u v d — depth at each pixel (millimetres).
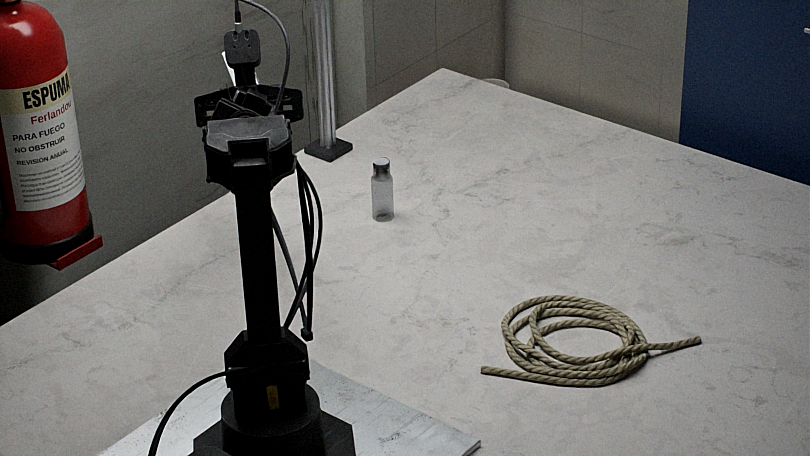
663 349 2247
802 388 2177
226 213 2603
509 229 2540
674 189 2633
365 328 2321
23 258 2494
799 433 2097
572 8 3478
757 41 2658
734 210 2573
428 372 2228
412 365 2243
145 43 2900
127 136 2936
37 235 2474
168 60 2960
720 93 2747
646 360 2239
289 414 2006
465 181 2672
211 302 2387
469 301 2373
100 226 2952
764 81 2682
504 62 3661
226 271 2457
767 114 2706
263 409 2003
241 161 1831
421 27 3364
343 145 2761
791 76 2646
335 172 2708
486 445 2091
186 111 3040
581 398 2170
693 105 2792
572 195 2625
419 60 3395
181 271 2460
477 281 2417
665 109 3436
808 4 2571
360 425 2117
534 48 3591
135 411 2170
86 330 2333
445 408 2159
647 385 2191
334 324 2331
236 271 2456
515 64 3645
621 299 2368
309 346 2287
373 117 2872
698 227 2532
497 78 3658
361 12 3196
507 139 2791
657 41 3376
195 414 2145
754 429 2106
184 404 2164
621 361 2222
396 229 2549
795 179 2725
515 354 2241
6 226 2479
